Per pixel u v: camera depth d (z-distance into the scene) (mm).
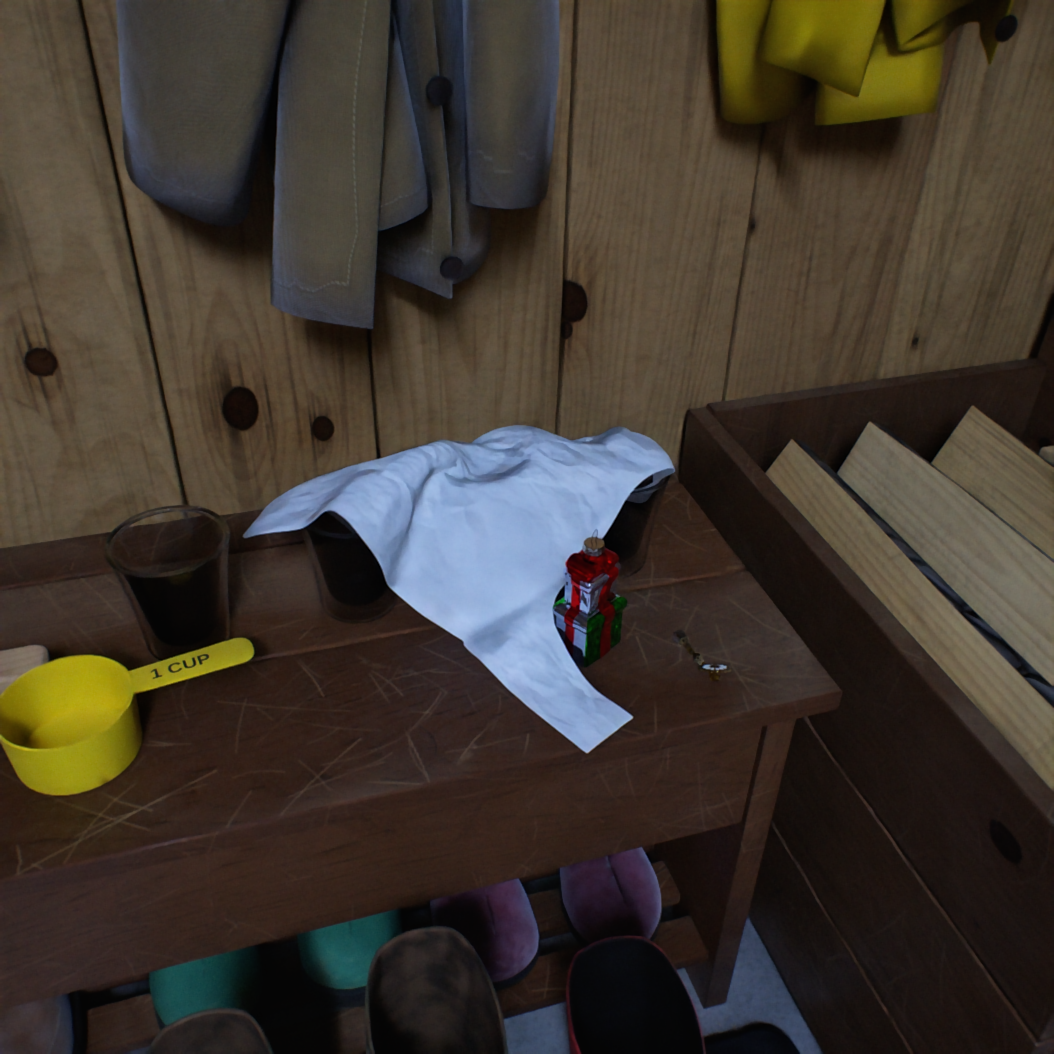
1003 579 846
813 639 878
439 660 794
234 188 695
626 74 864
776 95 844
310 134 654
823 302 1056
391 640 812
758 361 1074
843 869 891
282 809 677
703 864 985
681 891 1056
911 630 810
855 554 876
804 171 965
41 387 868
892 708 780
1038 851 650
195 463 950
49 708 730
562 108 864
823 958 953
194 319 874
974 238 1067
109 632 813
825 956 949
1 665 732
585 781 786
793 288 1036
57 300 832
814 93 923
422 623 829
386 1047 758
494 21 645
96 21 732
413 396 978
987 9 792
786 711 767
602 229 937
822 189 981
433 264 762
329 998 935
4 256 802
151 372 889
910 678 752
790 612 910
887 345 1114
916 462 939
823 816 910
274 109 756
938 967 776
